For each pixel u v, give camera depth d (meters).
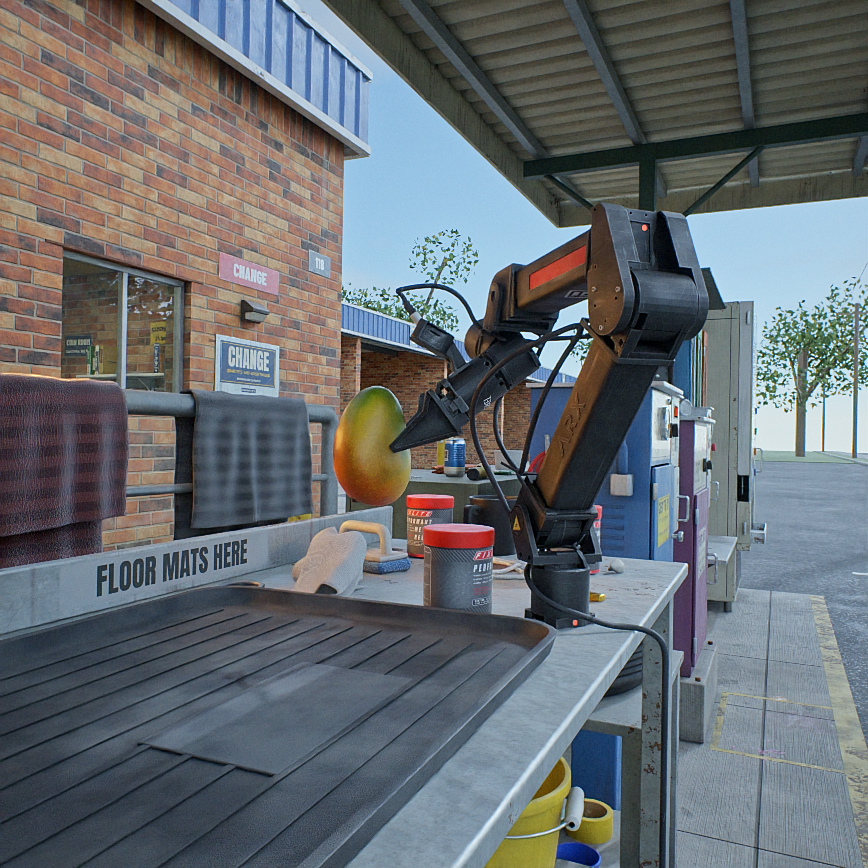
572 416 0.724
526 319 0.857
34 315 3.594
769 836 1.889
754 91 3.869
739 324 4.326
